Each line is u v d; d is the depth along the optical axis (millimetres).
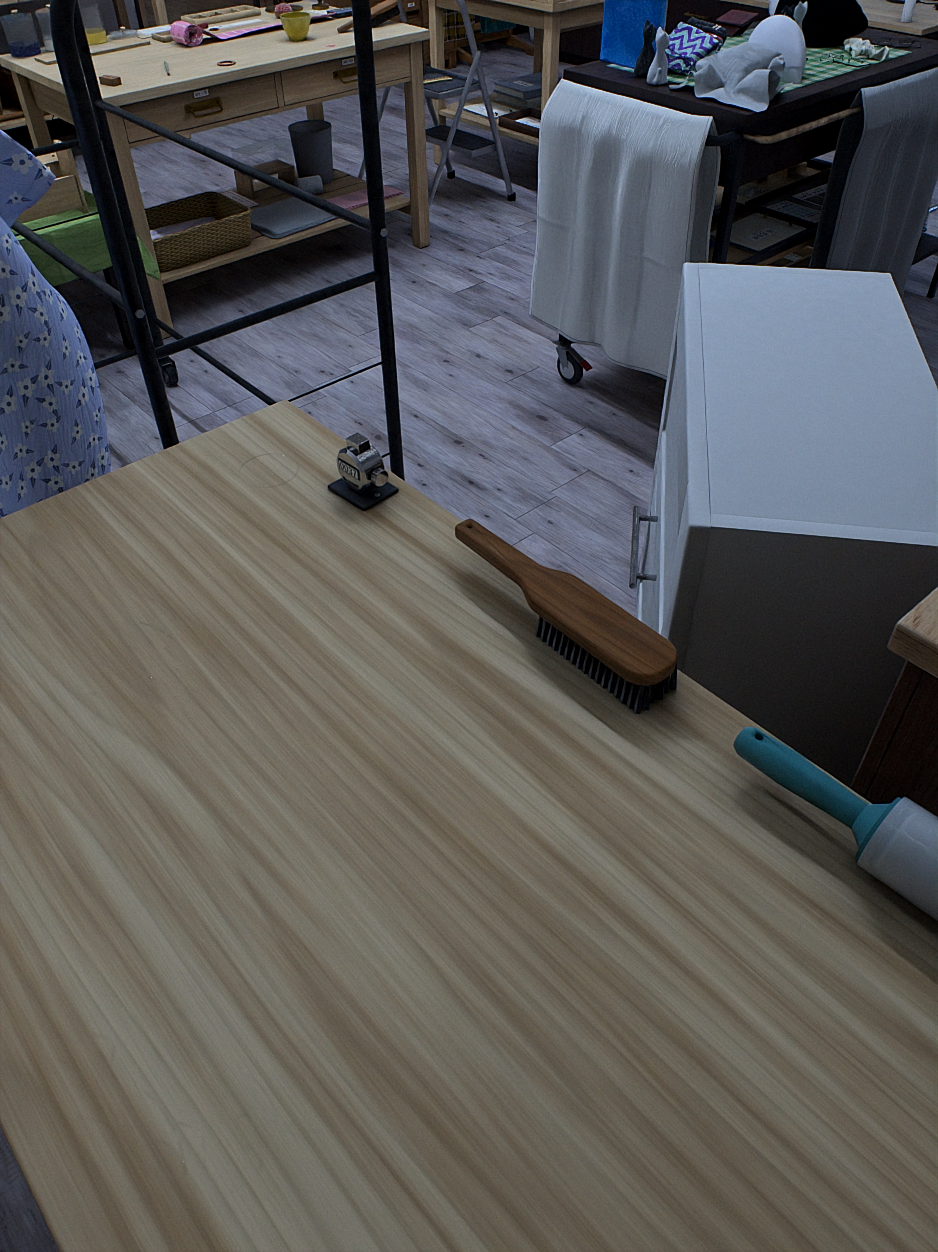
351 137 4671
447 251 3587
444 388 2821
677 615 1176
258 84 2858
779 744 679
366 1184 511
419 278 3408
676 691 773
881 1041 562
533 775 713
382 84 3138
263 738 744
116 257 1381
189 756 731
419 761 724
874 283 1550
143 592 875
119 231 1360
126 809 696
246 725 754
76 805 699
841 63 2266
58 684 790
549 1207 501
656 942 612
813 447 1193
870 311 1474
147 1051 565
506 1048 564
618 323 2375
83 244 2715
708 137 1991
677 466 1401
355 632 831
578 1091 545
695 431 1224
